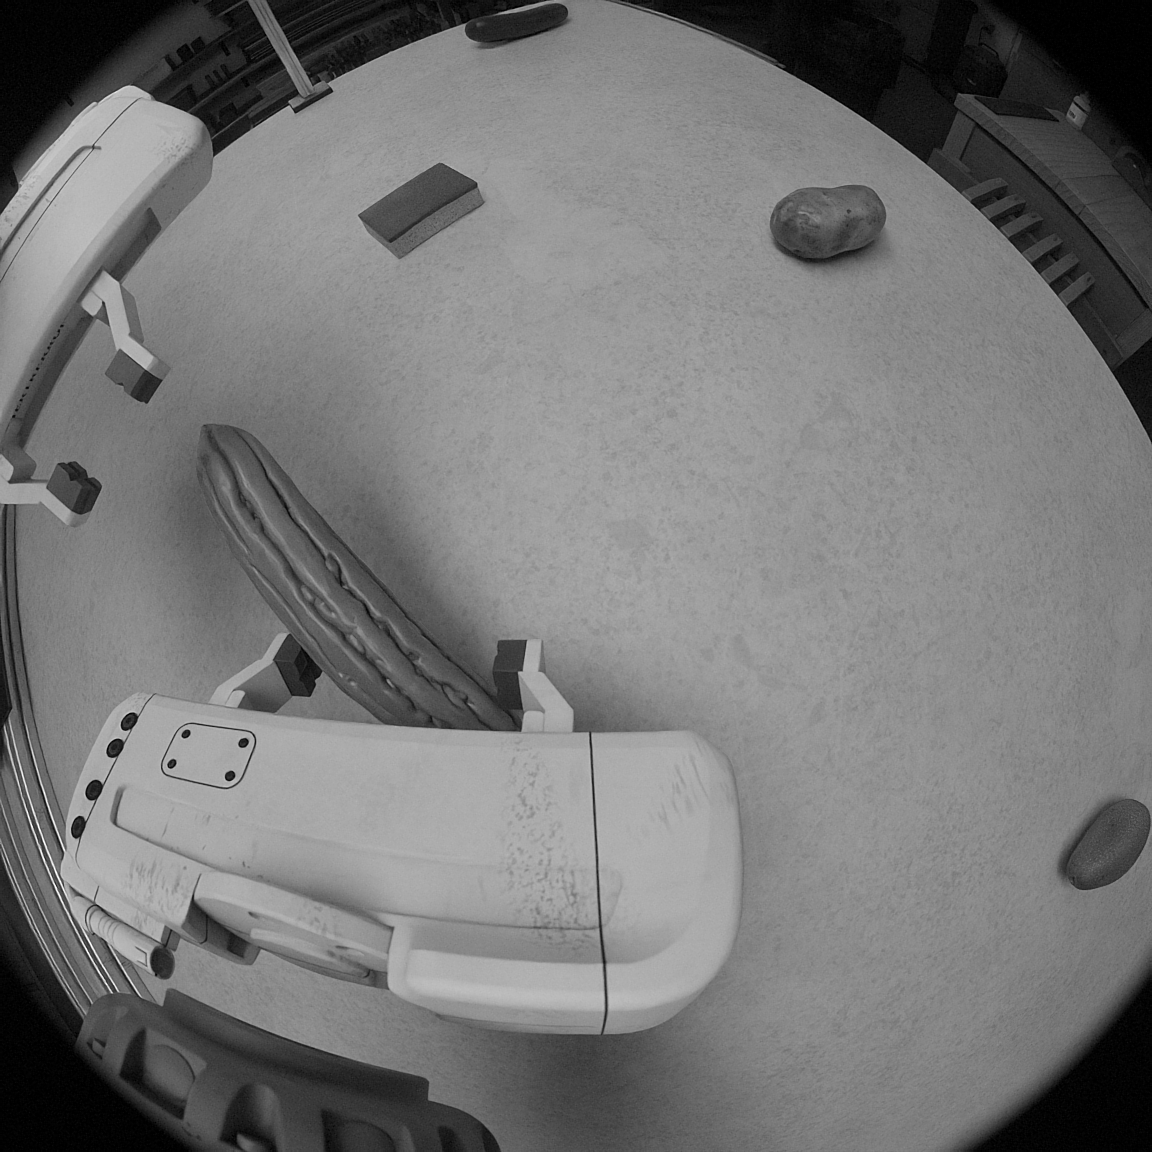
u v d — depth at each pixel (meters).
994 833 0.217
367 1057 0.222
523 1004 0.068
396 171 0.361
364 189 0.360
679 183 0.323
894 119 1.422
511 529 0.281
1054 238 0.485
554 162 0.340
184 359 0.345
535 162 0.342
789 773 0.243
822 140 0.328
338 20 1.189
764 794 0.242
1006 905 0.203
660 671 0.260
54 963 0.203
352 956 0.083
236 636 0.287
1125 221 0.366
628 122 0.347
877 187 0.312
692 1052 0.211
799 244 0.276
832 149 0.325
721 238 0.308
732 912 0.085
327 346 0.322
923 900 0.216
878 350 0.282
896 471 0.266
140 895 0.077
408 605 0.279
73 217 0.075
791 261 0.300
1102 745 0.213
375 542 0.288
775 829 0.237
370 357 0.315
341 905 0.089
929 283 0.289
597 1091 0.208
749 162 0.325
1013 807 0.218
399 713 0.158
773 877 0.232
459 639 0.272
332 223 0.354
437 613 0.276
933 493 0.261
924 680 0.243
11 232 0.058
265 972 0.240
